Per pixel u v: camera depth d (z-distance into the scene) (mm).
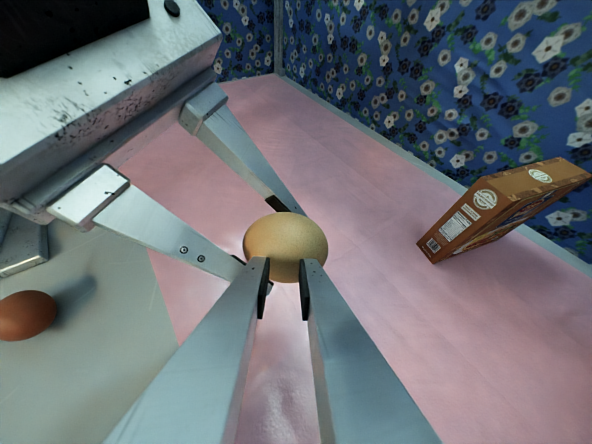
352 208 357
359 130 512
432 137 417
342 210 353
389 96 451
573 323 262
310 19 527
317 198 366
